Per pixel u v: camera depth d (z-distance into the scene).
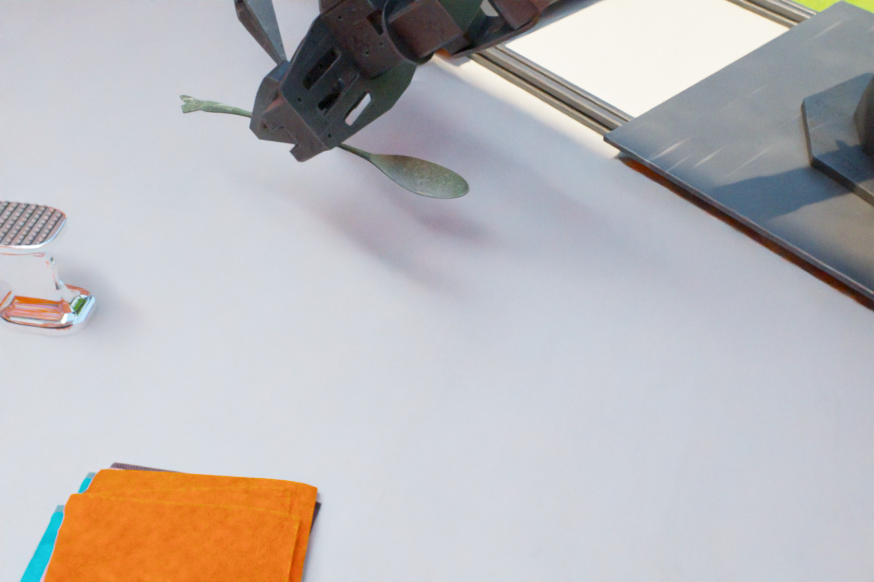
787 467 0.513
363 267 0.625
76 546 0.438
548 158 0.724
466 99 0.784
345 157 0.717
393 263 0.629
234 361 0.559
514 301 0.605
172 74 0.801
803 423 0.537
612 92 0.799
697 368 0.566
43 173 0.692
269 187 0.687
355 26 0.475
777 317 0.601
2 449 0.507
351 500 0.490
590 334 0.585
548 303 0.604
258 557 0.439
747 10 0.922
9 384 0.541
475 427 0.528
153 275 0.613
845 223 0.634
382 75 0.507
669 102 0.742
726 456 0.518
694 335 0.587
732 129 0.715
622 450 0.519
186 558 0.436
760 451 0.521
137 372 0.551
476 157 0.722
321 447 0.514
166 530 0.446
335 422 0.528
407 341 0.576
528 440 0.522
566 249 0.644
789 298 0.614
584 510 0.489
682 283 0.622
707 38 0.876
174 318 0.584
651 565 0.466
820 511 0.493
